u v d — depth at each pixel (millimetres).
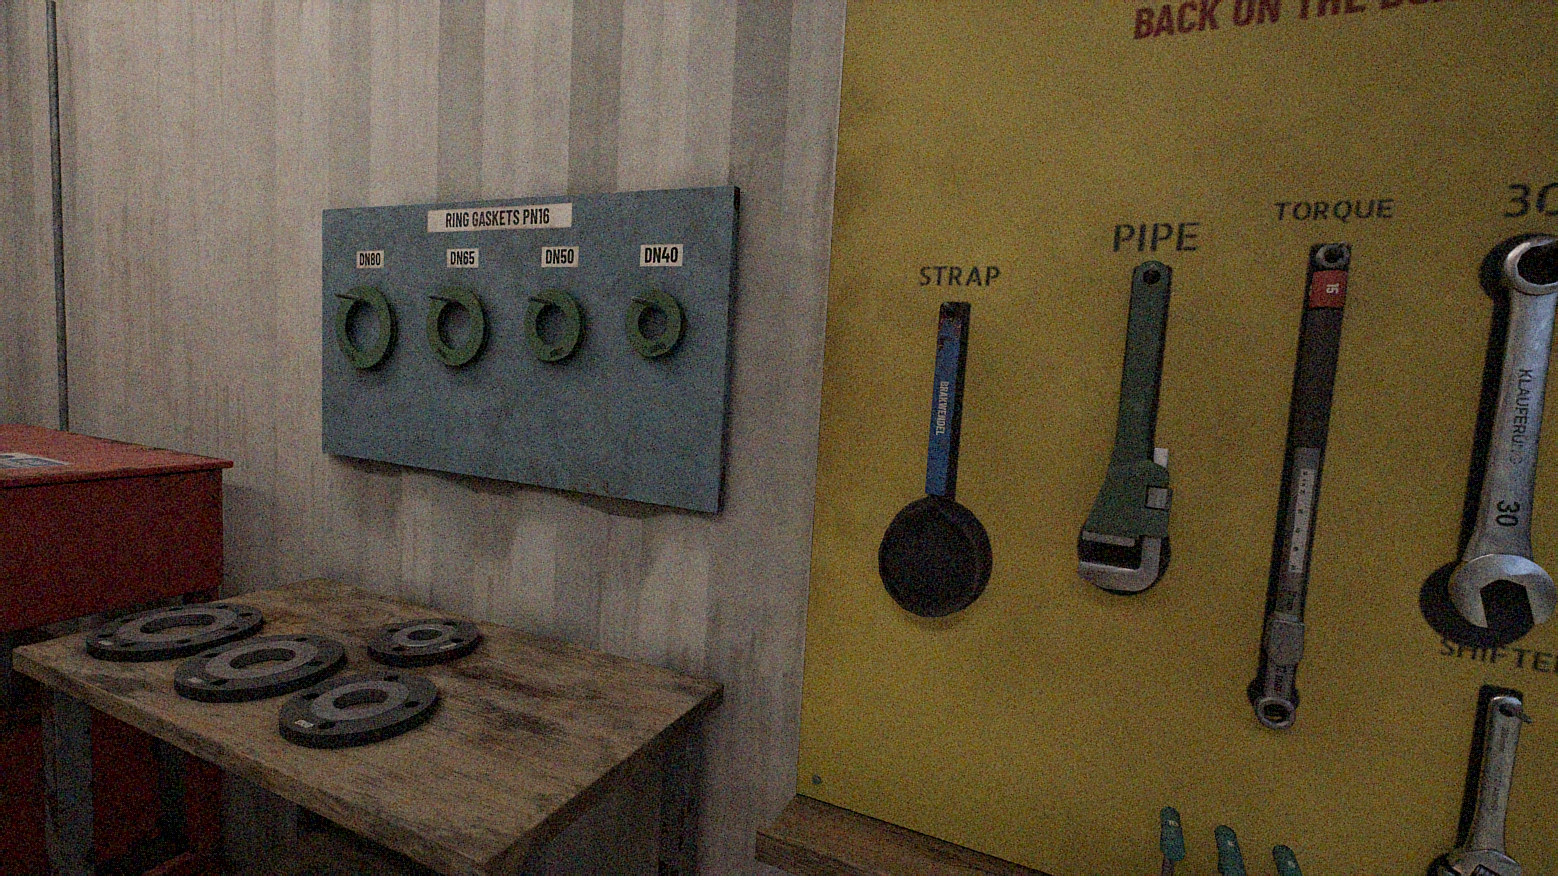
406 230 1218
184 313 1580
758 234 993
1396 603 689
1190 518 757
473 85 1199
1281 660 707
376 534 1378
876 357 889
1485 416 654
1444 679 678
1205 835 769
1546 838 654
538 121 1115
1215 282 736
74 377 1820
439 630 1106
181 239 1565
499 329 1144
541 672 1020
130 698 881
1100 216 776
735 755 1062
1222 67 722
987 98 817
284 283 1449
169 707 864
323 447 1342
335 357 1313
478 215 1148
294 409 1459
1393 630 692
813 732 955
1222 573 748
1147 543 739
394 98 1289
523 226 1111
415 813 694
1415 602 683
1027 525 826
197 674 919
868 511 905
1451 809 681
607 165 1098
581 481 1093
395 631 1106
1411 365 674
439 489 1261
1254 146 715
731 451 1020
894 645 901
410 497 1285
